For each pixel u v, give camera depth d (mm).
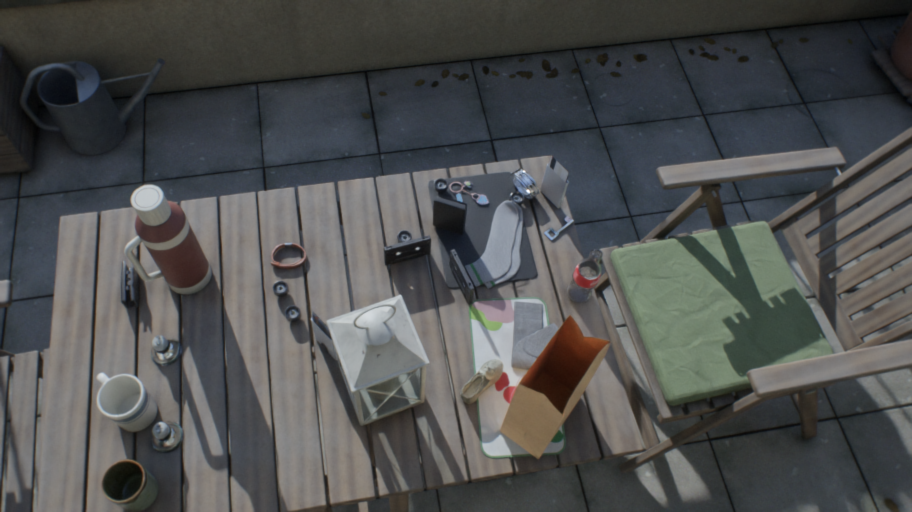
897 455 2182
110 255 1583
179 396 1443
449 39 2750
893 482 2144
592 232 2508
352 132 2672
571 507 2073
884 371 1595
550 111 2755
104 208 2478
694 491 2107
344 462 1393
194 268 1483
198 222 1631
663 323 1833
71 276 1556
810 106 2819
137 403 1426
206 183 2541
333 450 1403
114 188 2517
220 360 1480
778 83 2869
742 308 1861
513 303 1565
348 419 1433
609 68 2870
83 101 2379
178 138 2628
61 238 1599
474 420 1442
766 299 1876
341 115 2707
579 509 2071
